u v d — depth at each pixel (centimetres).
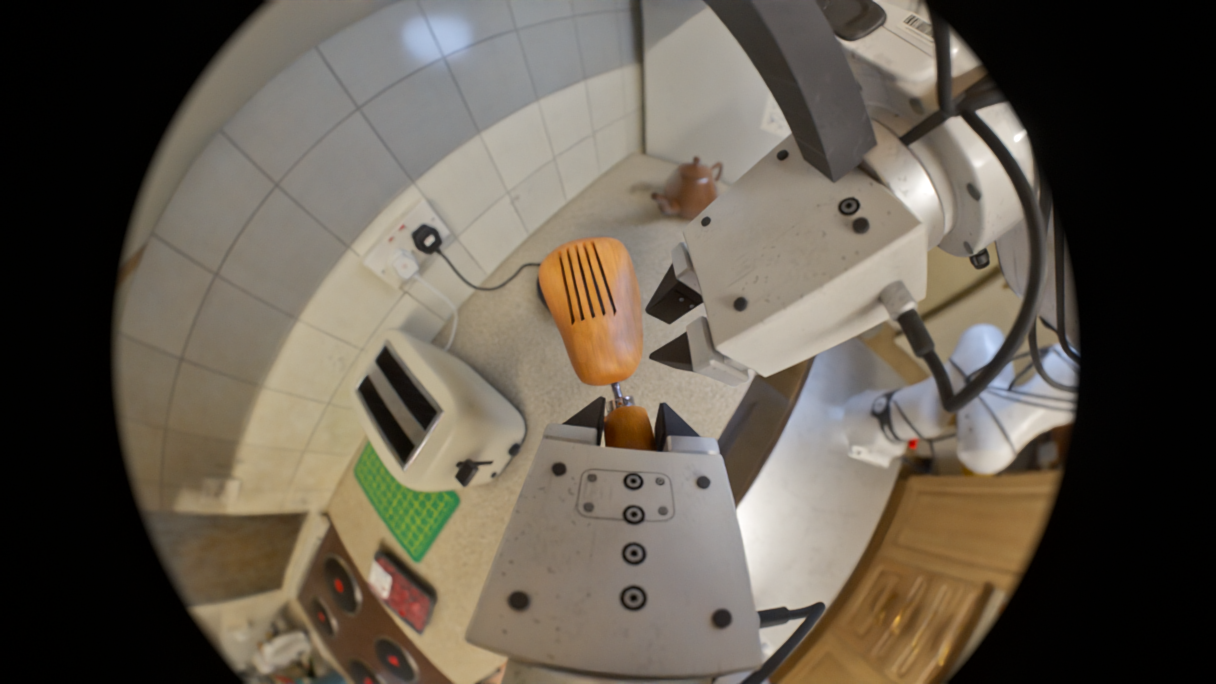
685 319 47.8
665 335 47.2
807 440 46.2
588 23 28.4
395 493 42.3
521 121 38.2
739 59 29.7
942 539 36.7
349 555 38.0
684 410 42.2
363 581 35.4
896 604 37.0
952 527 35.0
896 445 33.0
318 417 35.4
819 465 43.6
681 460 10.4
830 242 6.1
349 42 9.6
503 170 43.4
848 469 41.5
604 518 8.1
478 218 46.5
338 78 12.2
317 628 27.5
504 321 52.9
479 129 33.6
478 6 16.0
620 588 5.8
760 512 42.9
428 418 30.9
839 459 42.9
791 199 7.7
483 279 57.9
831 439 44.9
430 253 37.2
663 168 65.0
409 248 35.5
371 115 19.2
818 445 45.2
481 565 36.3
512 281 56.4
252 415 21.8
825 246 6.3
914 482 71.0
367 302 36.3
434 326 53.2
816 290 6.4
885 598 44.5
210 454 13.8
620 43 36.5
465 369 42.7
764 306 8.1
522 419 43.6
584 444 11.3
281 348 24.6
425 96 22.9
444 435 26.5
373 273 34.6
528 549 6.9
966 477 40.0
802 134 5.4
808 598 32.4
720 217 11.2
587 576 6.2
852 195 5.4
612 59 39.2
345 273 30.1
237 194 10.2
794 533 39.5
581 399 45.2
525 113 37.4
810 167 6.9
